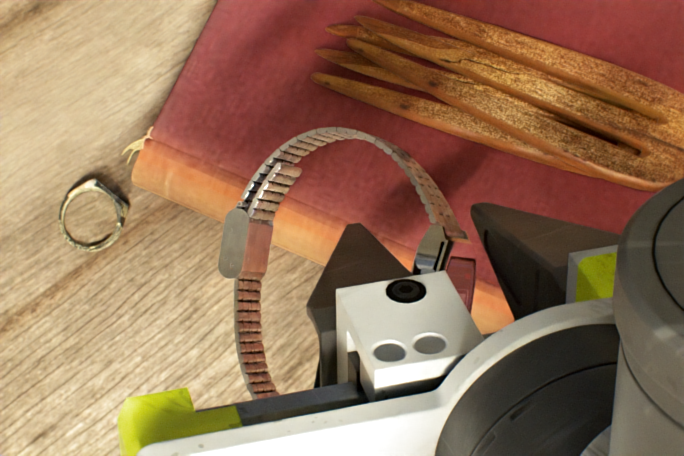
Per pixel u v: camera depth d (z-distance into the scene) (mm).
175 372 563
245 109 569
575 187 563
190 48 602
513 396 325
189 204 568
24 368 563
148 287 573
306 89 572
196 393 561
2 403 559
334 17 581
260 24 579
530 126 559
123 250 577
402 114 567
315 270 576
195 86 571
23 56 599
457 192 561
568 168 562
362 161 564
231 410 347
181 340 567
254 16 580
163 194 570
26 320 568
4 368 562
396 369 340
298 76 573
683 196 248
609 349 328
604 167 554
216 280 574
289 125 567
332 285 385
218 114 568
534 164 565
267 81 572
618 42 580
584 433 311
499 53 571
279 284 574
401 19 581
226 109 569
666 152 556
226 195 561
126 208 575
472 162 565
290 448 331
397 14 582
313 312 371
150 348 566
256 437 329
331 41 578
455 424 334
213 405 560
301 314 571
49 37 602
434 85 565
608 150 556
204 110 568
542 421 318
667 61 578
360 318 352
